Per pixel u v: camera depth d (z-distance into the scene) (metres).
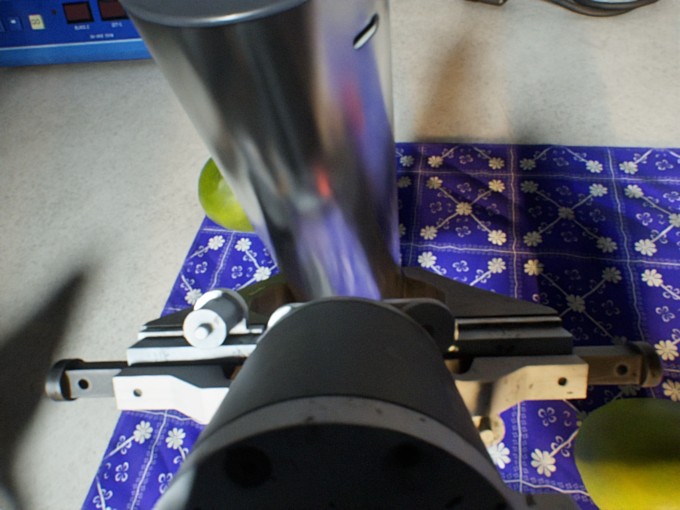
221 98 0.075
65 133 0.467
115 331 0.322
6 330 0.337
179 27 0.064
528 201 0.329
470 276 0.303
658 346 0.259
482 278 0.300
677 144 0.339
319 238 0.115
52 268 0.365
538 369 0.109
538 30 0.443
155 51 0.073
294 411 0.052
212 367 0.116
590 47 0.417
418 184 0.355
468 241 0.318
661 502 0.172
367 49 0.077
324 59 0.071
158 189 0.398
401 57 0.452
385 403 0.054
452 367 0.116
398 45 0.465
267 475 0.051
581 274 0.290
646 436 0.185
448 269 0.308
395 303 0.107
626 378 0.116
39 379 0.310
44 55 0.525
